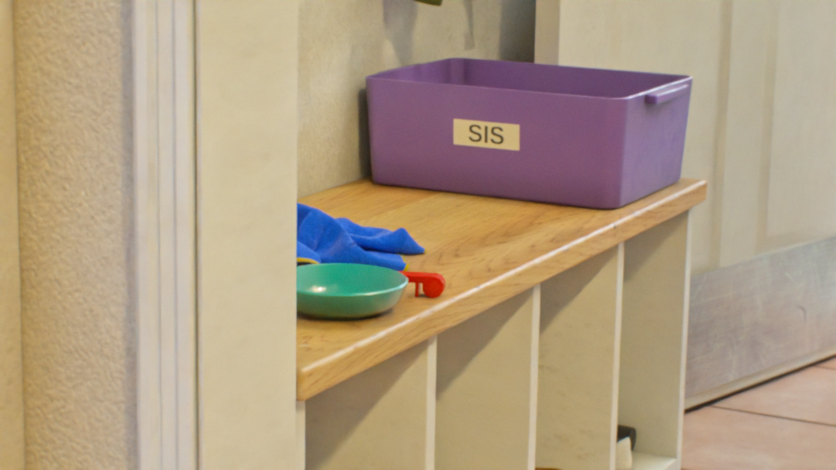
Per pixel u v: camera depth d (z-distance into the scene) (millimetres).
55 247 1506
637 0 2756
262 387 1544
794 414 3039
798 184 3177
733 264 3060
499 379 2108
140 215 1441
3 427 1530
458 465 2152
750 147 3044
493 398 2115
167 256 1445
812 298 3265
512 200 2355
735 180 3026
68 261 1503
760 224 3113
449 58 2631
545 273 2053
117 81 1450
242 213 1487
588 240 2157
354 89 2451
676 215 2520
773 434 2935
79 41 1460
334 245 1969
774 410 3058
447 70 2628
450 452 2153
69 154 1484
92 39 1454
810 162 3196
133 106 1431
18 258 1523
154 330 1460
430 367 1857
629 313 2577
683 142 2481
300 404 1634
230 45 1444
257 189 1503
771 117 3083
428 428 1868
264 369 1543
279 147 1526
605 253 2299
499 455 2125
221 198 1457
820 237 3270
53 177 1495
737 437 2917
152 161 1432
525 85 2598
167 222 1440
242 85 1466
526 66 2594
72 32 1461
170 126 1424
